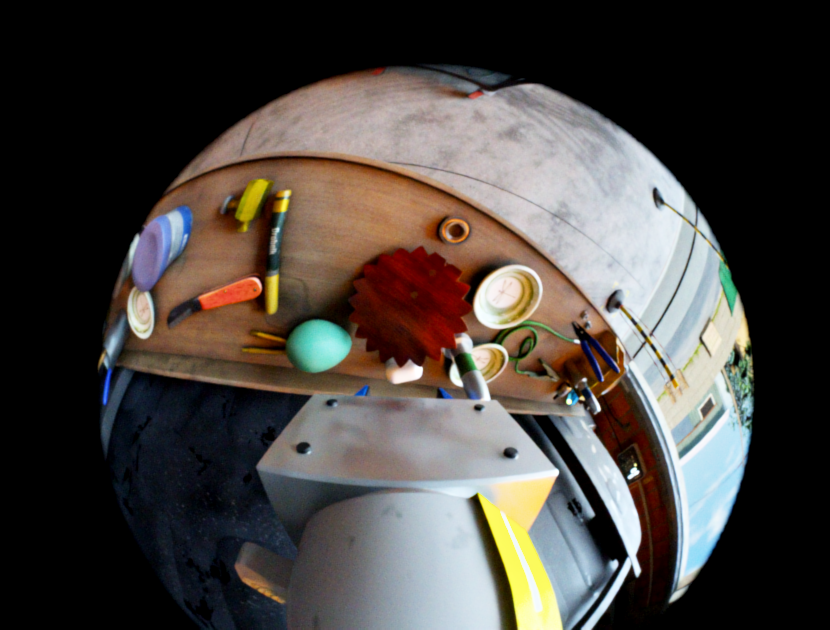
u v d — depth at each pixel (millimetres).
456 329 217
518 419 592
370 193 146
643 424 1579
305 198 129
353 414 111
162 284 93
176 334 161
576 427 742
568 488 452
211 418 231
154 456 114
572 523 358
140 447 92
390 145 490
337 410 114
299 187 116
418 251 196
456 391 433
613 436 2010
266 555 58
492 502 76
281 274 186
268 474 65
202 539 108
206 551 101
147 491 69
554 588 222
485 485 72
